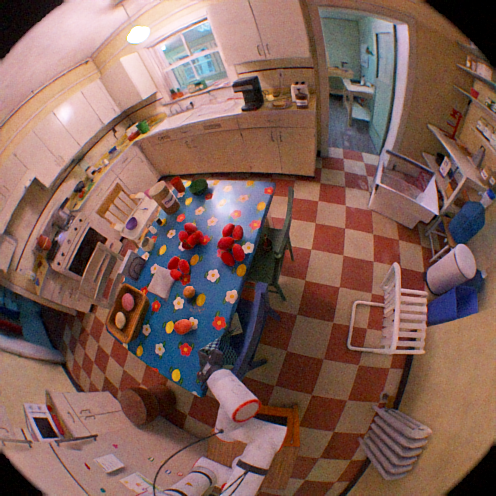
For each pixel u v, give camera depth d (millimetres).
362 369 1043
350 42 1586
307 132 1392
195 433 1061
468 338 371
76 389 1332
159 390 1172
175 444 816
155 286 899
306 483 605
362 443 649
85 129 1373
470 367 267
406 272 1251
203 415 1145
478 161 493
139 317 784
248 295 1560
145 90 1494
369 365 1038
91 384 1436
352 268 1426
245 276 841
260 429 308
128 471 340
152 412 892
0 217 621
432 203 990
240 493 149
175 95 1733
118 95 1440
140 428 830
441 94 505
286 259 1622
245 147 1806
